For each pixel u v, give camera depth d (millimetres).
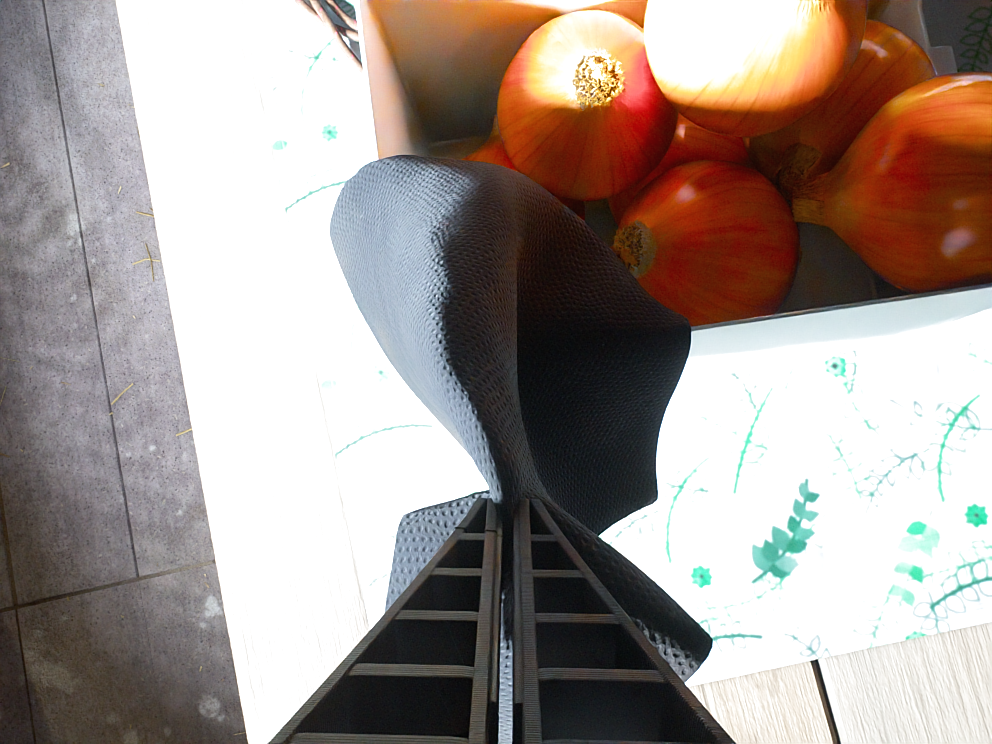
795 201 305
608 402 283
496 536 133
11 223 1334
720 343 309
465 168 255
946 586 407
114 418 1276
